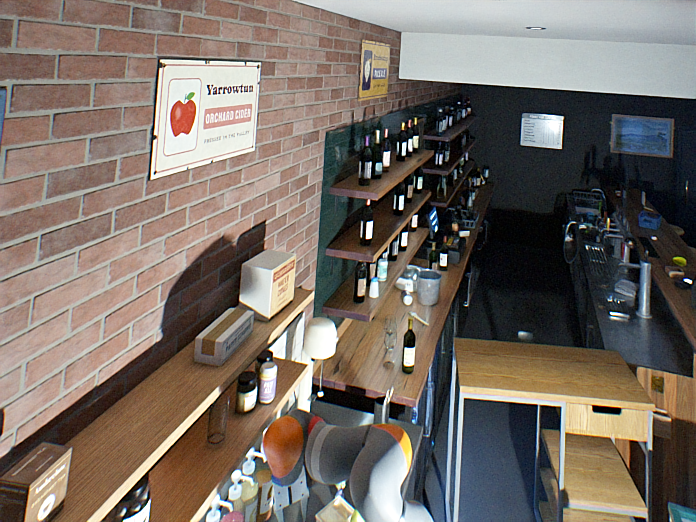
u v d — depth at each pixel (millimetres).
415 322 3596
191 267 1857
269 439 1654
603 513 2971
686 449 3223
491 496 3329
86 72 1380
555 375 2968
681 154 7554
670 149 7568
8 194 1198
